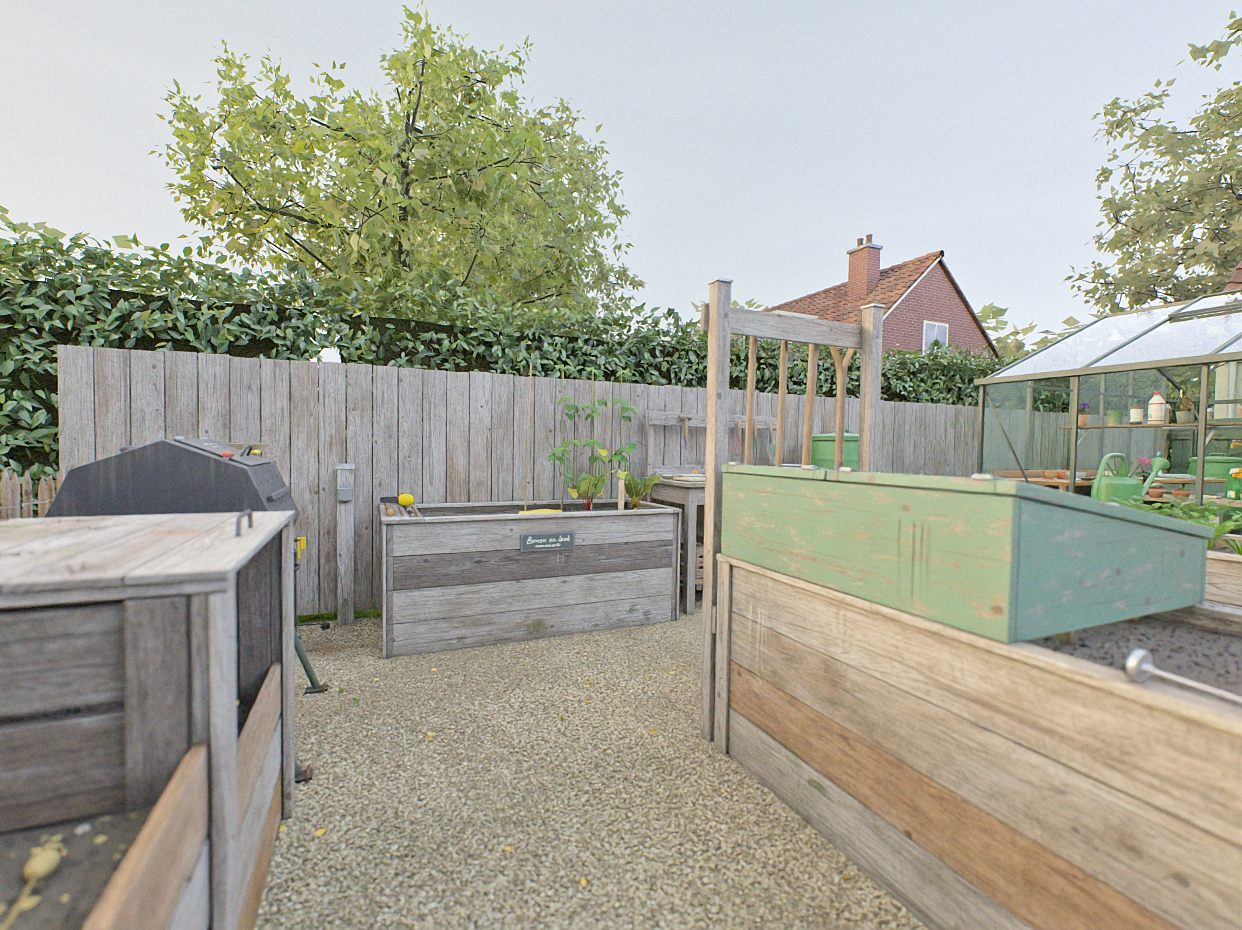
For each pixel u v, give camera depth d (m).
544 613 3.240
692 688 2.597
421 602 2.956
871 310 2.394
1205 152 20.854
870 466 2.414
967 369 8.281
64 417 2.939
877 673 1.435
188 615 0.893
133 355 3.047
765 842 1.587
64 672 0.840
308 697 2.450
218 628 0.895
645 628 3.442
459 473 3.785
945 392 8.361
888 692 1.404
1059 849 1.055
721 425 2.089
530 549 3.180
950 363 8.076
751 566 1.878
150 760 0.865
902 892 1.368
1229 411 8.112
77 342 4.159
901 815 1.371
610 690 2.556
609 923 1.303
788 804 1.741
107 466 1.671
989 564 1.164
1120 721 0.970
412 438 3.654
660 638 3.263
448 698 2.458
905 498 1.346
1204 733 0.872
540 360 5.604
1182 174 17.411
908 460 5.586
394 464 3.613
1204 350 20.791
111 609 0.860
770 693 1.820
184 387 3.145
